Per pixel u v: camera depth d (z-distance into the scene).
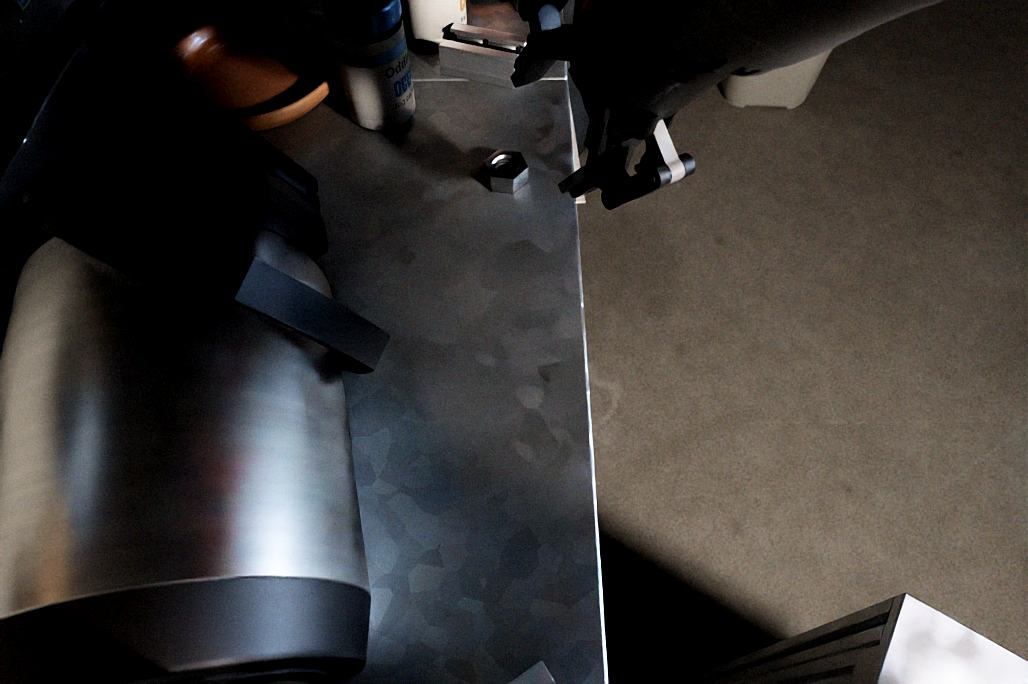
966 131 1.838
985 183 1.731
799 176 1.755
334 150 0.541
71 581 0.208
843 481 1.308
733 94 1.878
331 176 0.525
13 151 0.461
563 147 0.538
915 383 1.420
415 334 0.445
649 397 1.415
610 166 0.393
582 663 0.336
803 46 0.232
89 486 0.225
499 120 0.557
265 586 0.228
